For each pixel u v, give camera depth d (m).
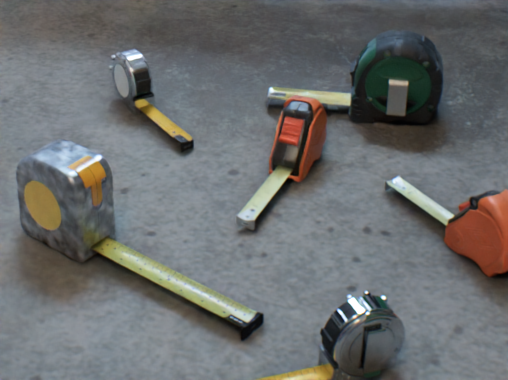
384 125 1.077
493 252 0.831
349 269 0.864
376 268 0.864
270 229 0.922
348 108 1.111
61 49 1.279
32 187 0.898
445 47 1.233
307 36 1.282
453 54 1.216
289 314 0.817
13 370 0.773
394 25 1.296
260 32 1.296
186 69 1.213
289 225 0.926
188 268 0.877
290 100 1.001
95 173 0.873
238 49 1.255
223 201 0.966
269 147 1.049
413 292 0.832
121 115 1.123
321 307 0.822
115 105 1.144
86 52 1.269
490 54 1.213
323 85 1.161
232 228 0.926
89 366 0.774
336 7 1.358
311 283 0.850
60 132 1.095
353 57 1.221
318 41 1.265
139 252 0.901
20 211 0.922
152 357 0.780
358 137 1.058
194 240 0.913
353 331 0.726
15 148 1.070
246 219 0.917
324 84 1.163
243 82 1.177
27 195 0.907
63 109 1.141
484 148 1.026
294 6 1.367
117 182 1.003
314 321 0.808
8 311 0.836
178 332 0.804
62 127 1.105
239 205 0.959
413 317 0.805
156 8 1.381
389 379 0.745
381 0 1.372
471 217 0.847
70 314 0.829
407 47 1.044
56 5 1.405
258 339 0.792
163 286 0.837
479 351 0.765
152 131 1.089
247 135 1.073
